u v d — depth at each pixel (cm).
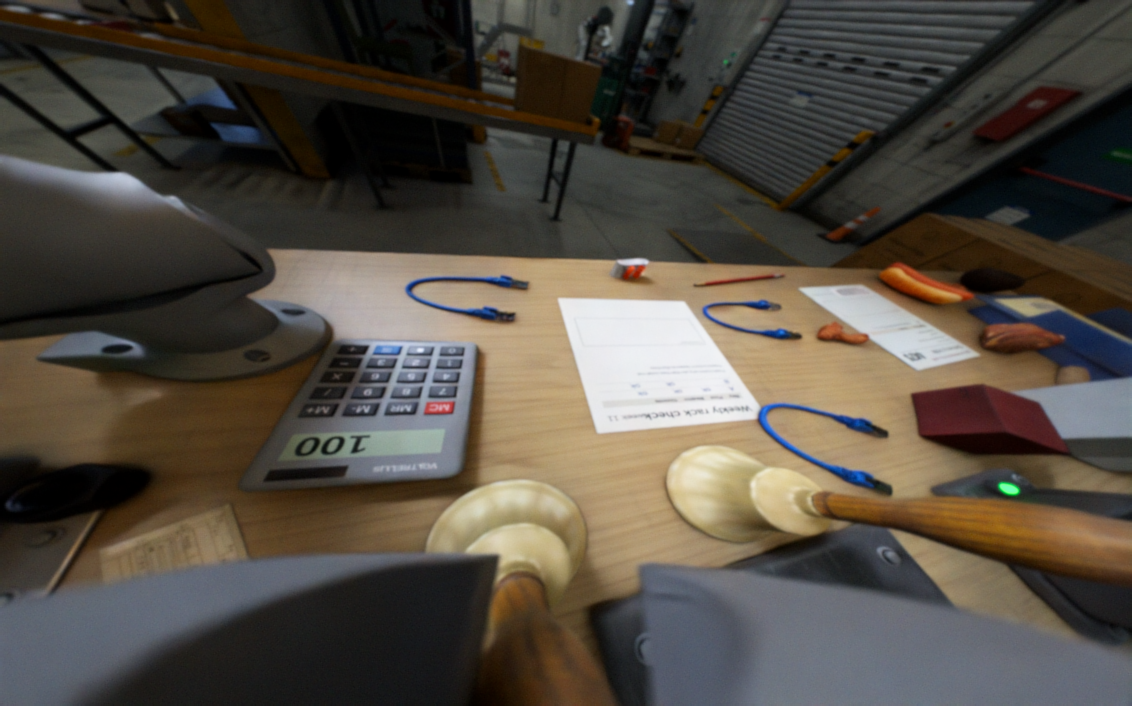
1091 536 6.9
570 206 247.2
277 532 13.8
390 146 206.8
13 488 11.9
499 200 230.8
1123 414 24.0
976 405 23.8
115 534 12.8
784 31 332.9
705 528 16.7
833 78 298.4
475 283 29.0
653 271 36.8
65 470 12.6
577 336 26.2
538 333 25.8
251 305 17.5
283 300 23.4
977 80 222.1
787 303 37.2
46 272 10.2
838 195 314.3
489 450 18.1
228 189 175.0
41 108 203.0
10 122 183.6
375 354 20.0
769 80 356.1
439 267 29.8
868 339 32.8
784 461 21.3
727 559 16.3
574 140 167.0
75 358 15.5
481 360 22.7
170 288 13.3
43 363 17.1
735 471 16.6
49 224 9.7
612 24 653.3
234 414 17.0
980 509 8.5
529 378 22.4
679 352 27.1
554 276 32.3
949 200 254.1
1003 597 17.5
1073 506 18.2
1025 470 24.8
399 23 421.6
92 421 15.6
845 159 299.7
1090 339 36.0
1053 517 7.5
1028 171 213.7
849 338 32.3
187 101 207.8
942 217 115.7
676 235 241.2
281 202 175.4
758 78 368.0
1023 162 217.5
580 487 17.6
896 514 10.2
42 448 14.4
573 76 143.4
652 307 31.3
